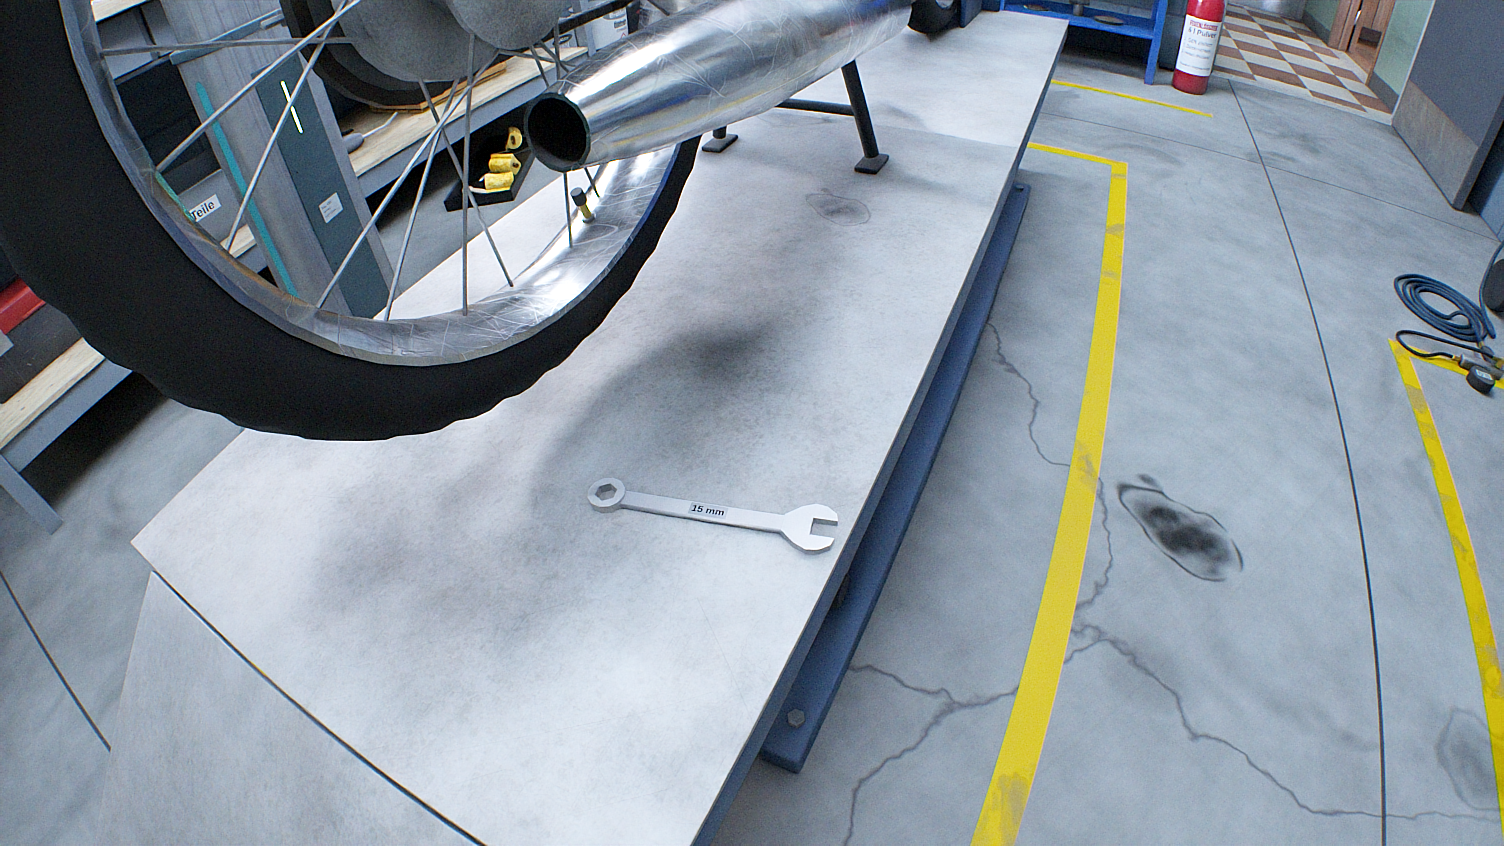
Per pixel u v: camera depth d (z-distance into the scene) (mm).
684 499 526
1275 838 652
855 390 599
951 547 1014
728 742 392
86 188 209
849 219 813
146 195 237
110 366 1206
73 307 231
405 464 572
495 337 492
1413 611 827
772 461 547
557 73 463
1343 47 3421
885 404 584
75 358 1176
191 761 436
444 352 447
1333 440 1093
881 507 1020
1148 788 729
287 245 934
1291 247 1585
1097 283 1477
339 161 989
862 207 834
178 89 1583
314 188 945
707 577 476
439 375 444
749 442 564
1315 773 697
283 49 821
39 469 1293
